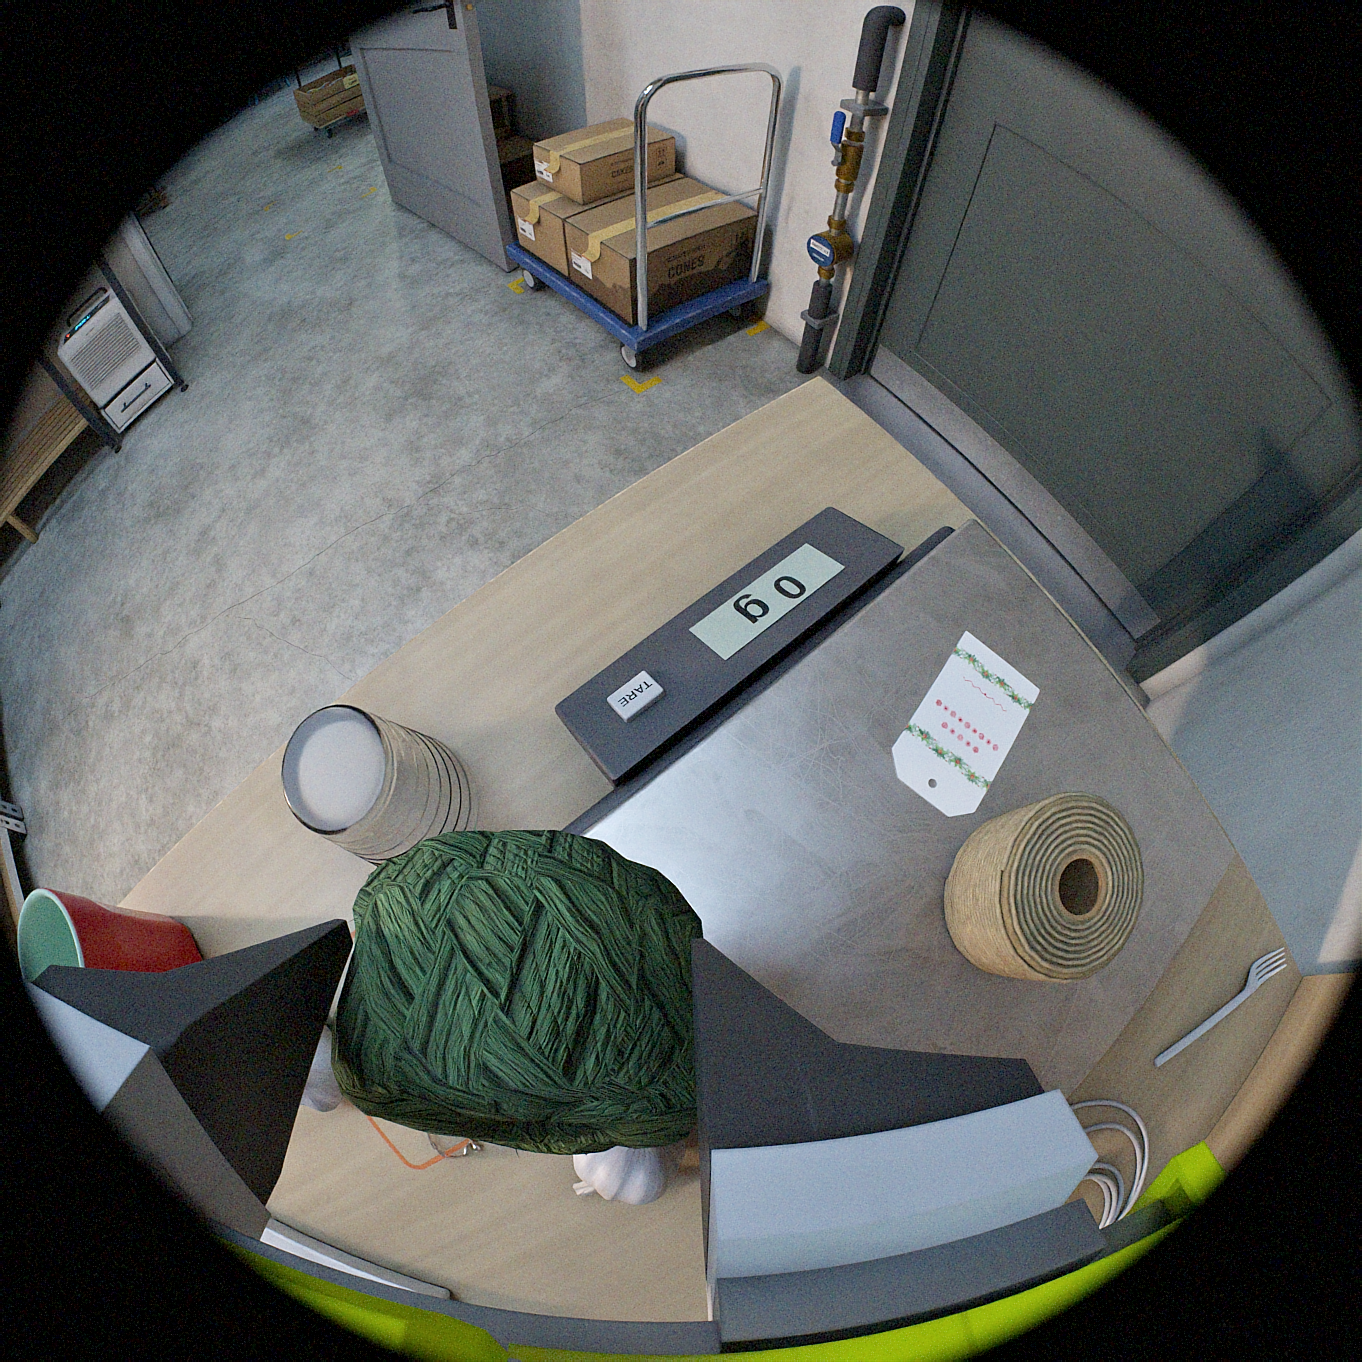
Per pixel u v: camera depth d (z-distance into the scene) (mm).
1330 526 656
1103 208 740
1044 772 300
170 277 1863
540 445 1507
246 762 1228
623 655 345
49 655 1294
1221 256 604
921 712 309
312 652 1318
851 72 828
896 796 296
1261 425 747
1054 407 1182
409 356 1627
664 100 1235
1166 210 633
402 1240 244
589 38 1166
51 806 1143
